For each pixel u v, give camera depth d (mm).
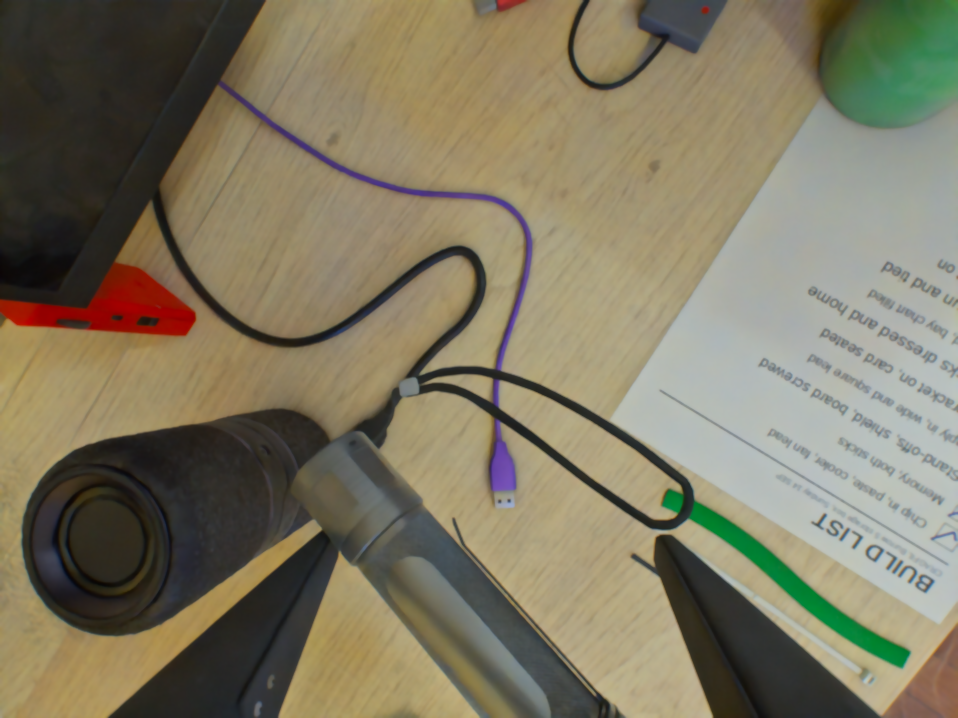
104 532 213
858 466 313
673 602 143
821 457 316
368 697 359
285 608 131
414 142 350
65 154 214
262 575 369
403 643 355
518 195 340
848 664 314
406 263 352
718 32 322
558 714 133
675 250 327
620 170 331
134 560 211
